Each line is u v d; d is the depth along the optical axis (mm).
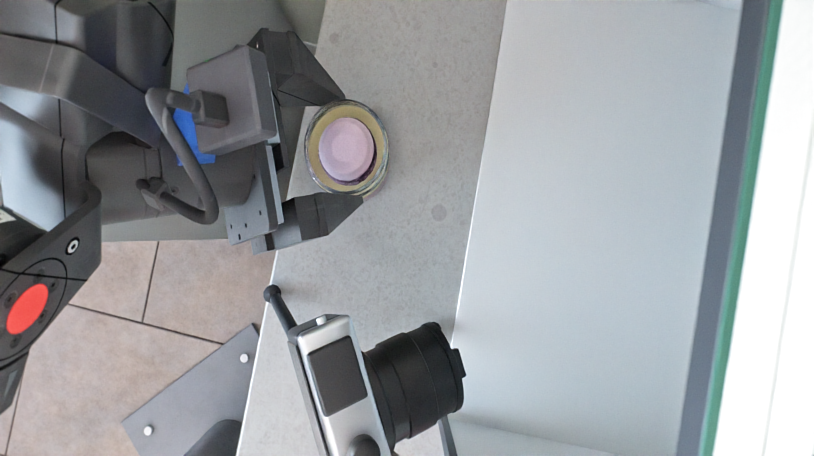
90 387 1218
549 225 498
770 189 95
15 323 220
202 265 1229
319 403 299
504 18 503
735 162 103
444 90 504
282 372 494
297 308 496
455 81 504
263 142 316
